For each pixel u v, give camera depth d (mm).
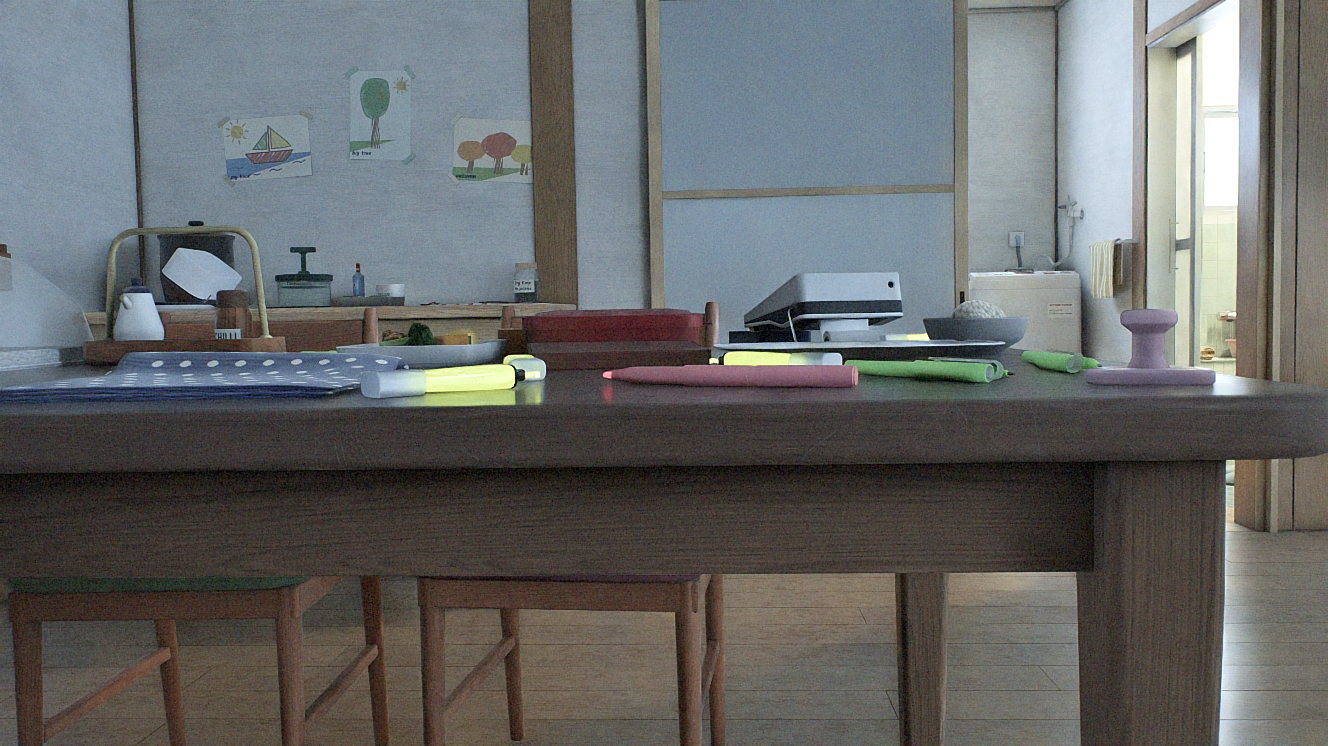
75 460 589
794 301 1161
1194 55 4634
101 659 2487
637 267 3714
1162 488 608
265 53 3739
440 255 3747
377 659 1861
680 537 653
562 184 3700
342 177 3749
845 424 566
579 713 2095
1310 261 3587
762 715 2067
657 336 1084
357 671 1742
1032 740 1924
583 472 654
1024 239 6112
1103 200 5362
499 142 3713
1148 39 4758
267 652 2516
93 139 3520
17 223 3129
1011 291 5508
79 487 670
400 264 3756
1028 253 6115
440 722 1507
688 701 1449
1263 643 2445
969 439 563
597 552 656
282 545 666
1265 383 636
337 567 665
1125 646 615
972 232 6124
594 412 574
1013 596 2880
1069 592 2909
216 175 3771
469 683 1650
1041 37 6046
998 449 563
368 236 3756
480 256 3740
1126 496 609
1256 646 2425
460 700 1602
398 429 578
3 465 592
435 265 3749
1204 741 616
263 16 3732
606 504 654
